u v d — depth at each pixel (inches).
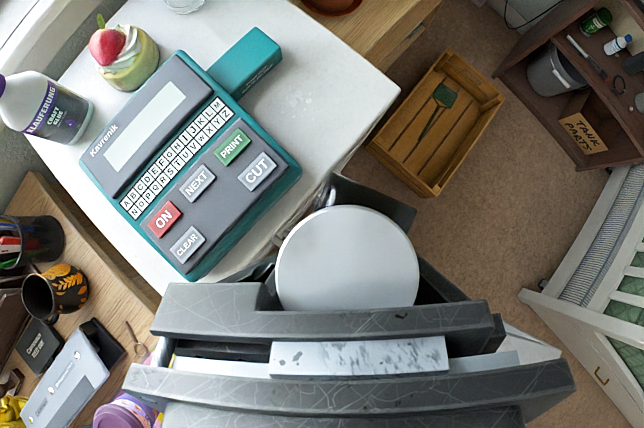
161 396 2.45
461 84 46.94
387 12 24.37
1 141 15.10
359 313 2.80
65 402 15.09
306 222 3.38
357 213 3.31
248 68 12.43
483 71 48.30
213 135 11.54
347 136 13.71
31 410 15.51
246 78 12.46
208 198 11.50
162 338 3.12
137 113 11.15
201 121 11.44
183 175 11.54
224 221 11.48
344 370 2.51
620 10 29.31
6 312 14.80
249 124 11.69
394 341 2.62
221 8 13.88
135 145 11.11
